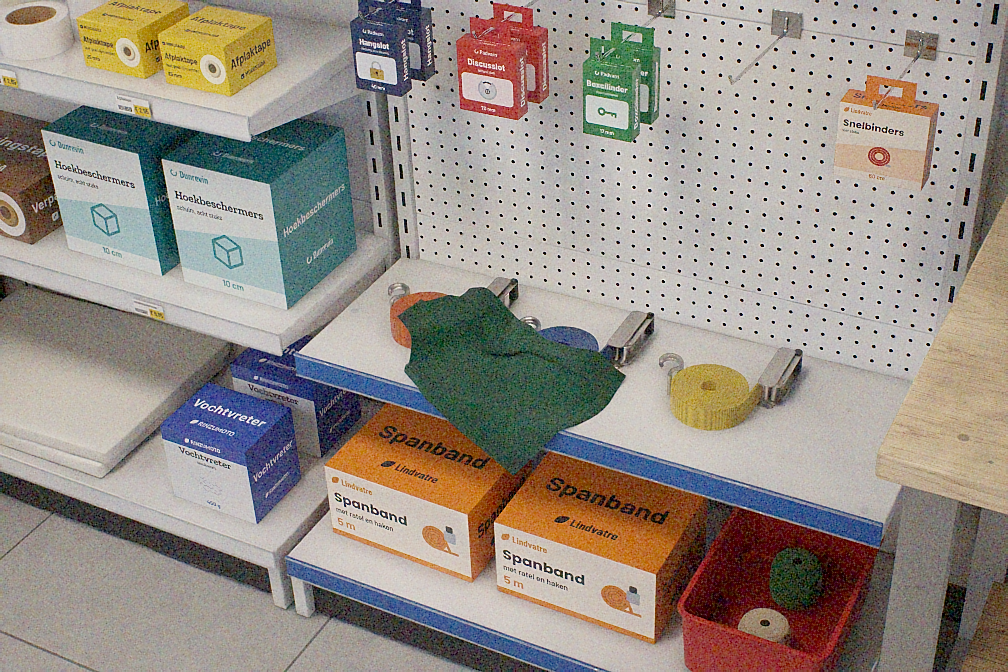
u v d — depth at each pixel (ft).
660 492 7.372
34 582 8.350
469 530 7.357
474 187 7.657
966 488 4.477
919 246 6.622
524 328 7.231
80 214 7.923
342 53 7.249
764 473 6.484
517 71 6.450
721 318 7.345
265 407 8.024
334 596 7.885
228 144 7.495
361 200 8.087
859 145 5.942
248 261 7.483
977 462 4.515
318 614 8.057
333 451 8.479
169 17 7.111
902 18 6.116
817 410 6.838
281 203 7.257
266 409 8.009
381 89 6.847
